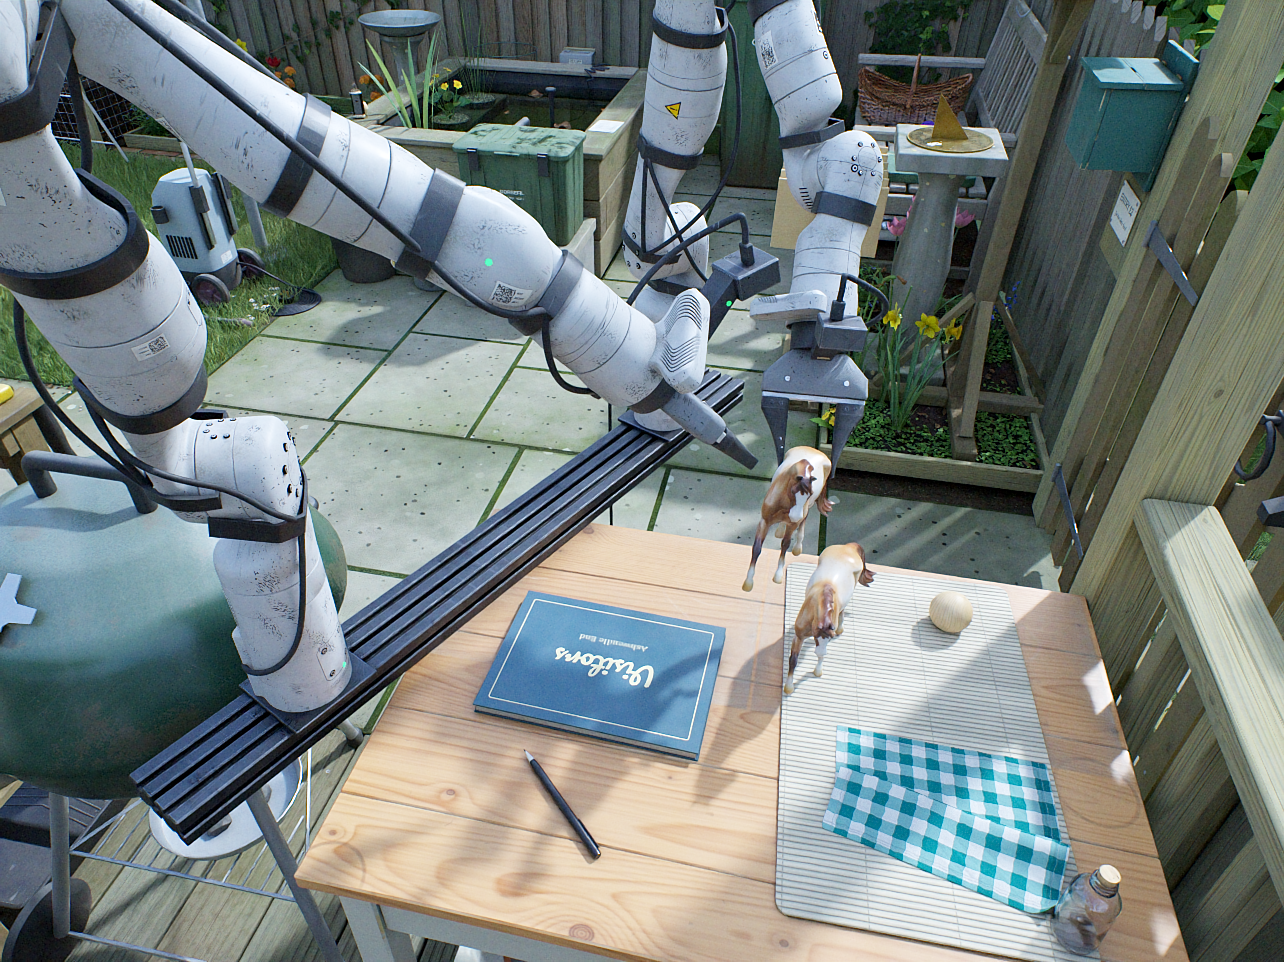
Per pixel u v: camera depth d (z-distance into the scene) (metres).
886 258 3.801
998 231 2.370
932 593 1.125
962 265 3.741
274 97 0.503
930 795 0.896
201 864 1.596
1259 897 0.753
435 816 0.879
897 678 1.015
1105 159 1.866
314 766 1.753
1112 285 2.179
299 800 1.695
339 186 0.499
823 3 3.840
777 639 1.066
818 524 2.344
